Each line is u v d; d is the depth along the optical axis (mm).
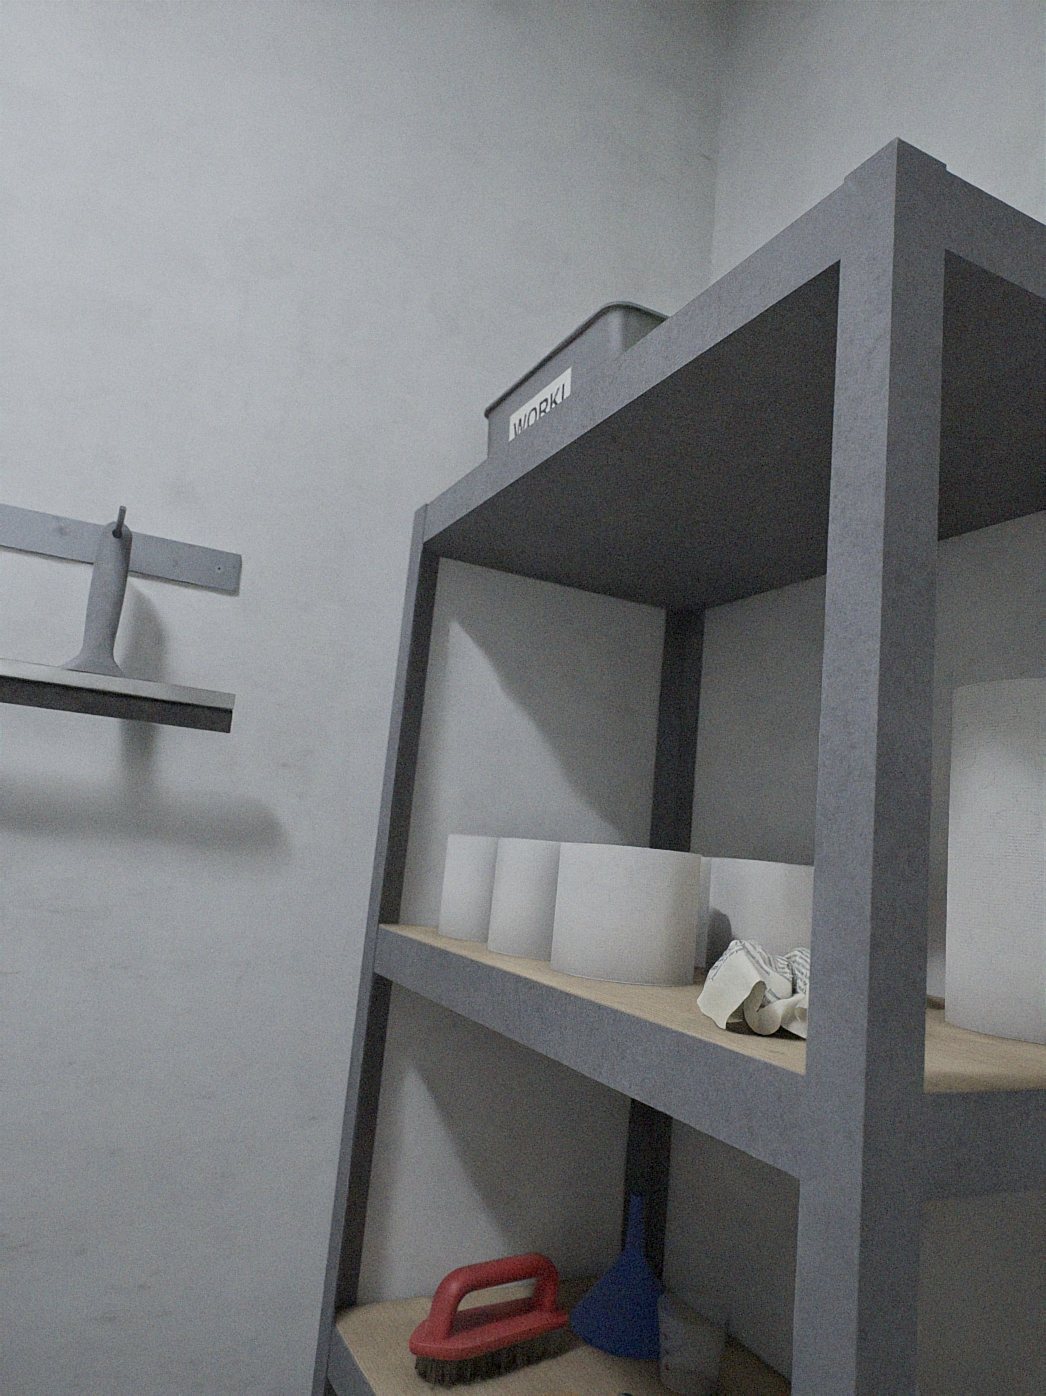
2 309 915
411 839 1042
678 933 714
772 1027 524
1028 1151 445
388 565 1063
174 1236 898
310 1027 974
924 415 462
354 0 1117
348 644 1033
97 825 905
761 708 1082
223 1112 929
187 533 970
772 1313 929
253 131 1046
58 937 881
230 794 962
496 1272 872
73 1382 850
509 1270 880
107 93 980
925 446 460
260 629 993
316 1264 952
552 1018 641
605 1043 581
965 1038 588
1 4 943
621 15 1295
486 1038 1057
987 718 649
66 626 911
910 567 447
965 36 965
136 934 911
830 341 579
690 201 1316
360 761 1026
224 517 988
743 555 982
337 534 1041
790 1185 934
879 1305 394
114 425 949
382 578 1059
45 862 883
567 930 726
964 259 492
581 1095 1101
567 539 984
